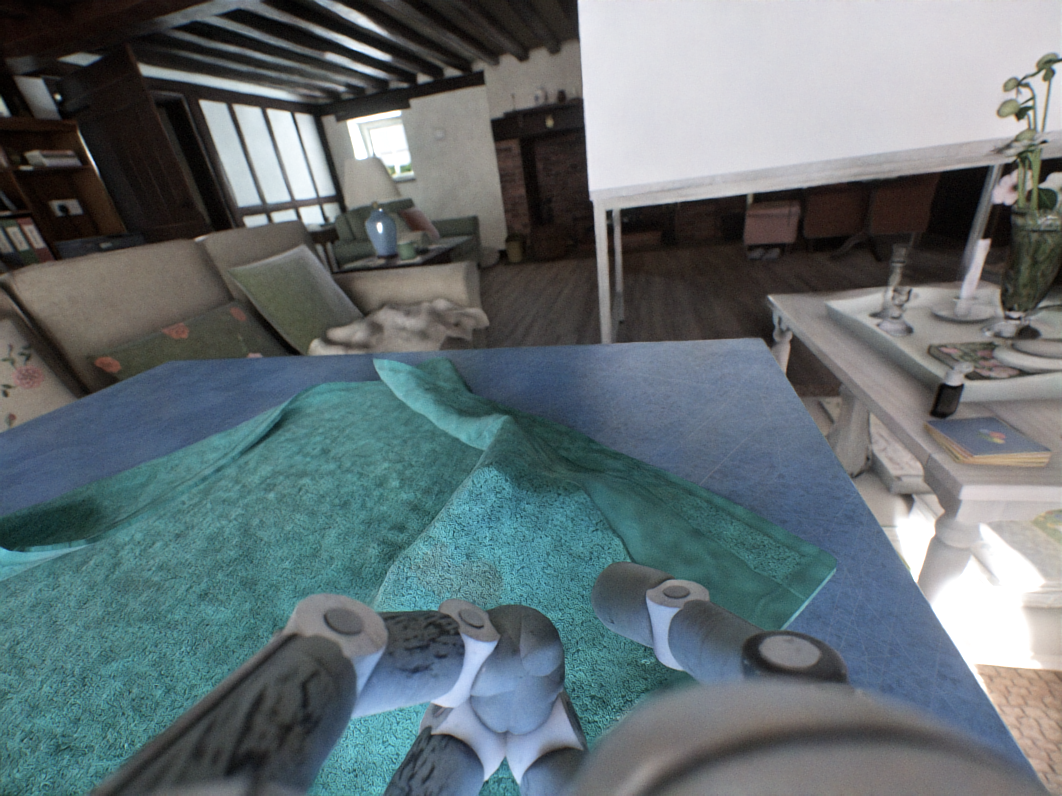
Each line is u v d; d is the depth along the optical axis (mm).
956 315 1109
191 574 237
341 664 71
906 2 1206
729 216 4876
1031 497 605
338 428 367
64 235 3074
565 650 167
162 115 6029
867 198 3693
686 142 1459
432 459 307
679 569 195
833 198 3793
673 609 112
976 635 791
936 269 3138
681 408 333
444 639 94
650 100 1429
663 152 1486
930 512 969
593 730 146
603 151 1522
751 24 1294
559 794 93
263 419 374
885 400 828
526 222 5662
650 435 306
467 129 5316
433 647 91
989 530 898
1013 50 1203
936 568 720
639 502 223
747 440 286
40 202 2955
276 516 272
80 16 2387
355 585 216
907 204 3598
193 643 198
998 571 816
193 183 6389
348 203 2357
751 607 179
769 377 359
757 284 3374
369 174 2305
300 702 61
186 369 584
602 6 1348
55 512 292
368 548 237
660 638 115
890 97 1300
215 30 3122
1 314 1035
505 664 102
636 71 1402
